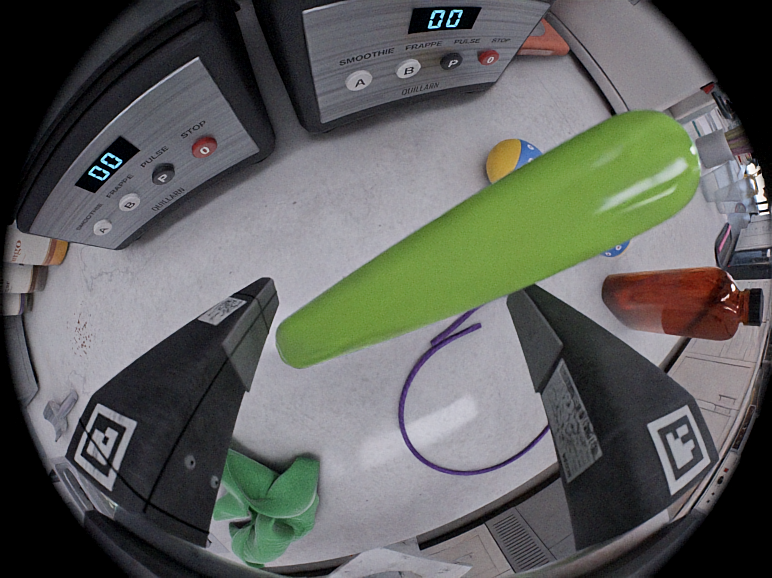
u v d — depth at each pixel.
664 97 0.174
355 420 0.250
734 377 0.669
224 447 0.060
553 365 0.069
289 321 0.090
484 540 0.988
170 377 0.052
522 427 0.267
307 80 0.151
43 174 0.057
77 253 0.211
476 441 0.262
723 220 0.346
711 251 0.326
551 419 0.066
